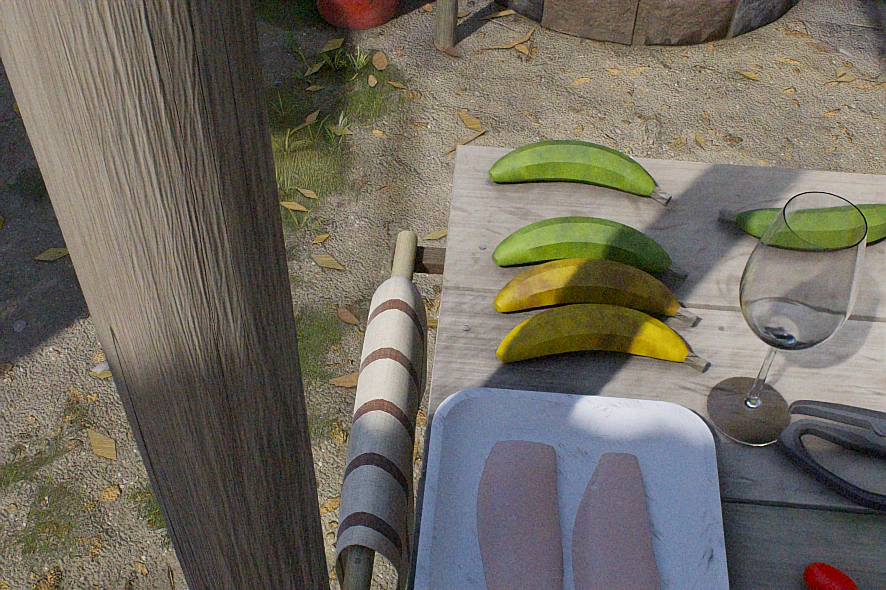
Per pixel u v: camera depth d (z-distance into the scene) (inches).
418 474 72.86
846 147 96.05
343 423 75.48
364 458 38.76
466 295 39.41
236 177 15.57
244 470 20.35
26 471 72.41
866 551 32.90
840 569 32.49
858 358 37.86
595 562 31.59
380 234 87.76
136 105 13.76
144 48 13.18
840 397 36.73
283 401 19.95
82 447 73.75
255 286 17.35
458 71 102.23
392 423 40.00
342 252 86.35
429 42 105.18
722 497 34.12
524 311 38.97
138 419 19.38
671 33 104.10
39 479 72.03
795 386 37.01
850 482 34.51
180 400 18.36
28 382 77.22
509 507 32.71
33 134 14.89
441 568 31.72
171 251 15.77
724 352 37.93
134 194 14.83
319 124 96.72
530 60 103.58
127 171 14.51
